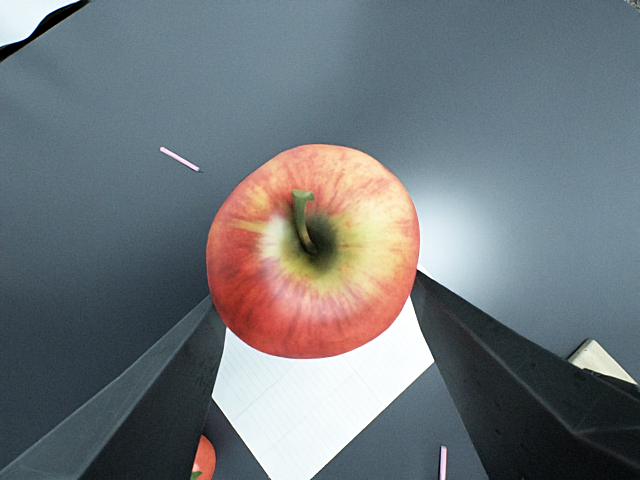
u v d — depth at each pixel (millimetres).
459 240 344
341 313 62
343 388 318
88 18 404
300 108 376
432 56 386
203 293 337
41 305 338
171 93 382
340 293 63
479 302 331
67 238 351
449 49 387
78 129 375
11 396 321
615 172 355
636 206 348
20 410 319
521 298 331
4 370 326
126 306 336
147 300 337
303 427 311
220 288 66
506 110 371
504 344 58
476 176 357
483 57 385
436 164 360
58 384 323
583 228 344
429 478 302
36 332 333
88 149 370
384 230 63
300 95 379
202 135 371
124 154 368
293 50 391
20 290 341
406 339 325
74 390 321
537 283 334
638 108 369
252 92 381
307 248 69
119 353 327
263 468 306
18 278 343
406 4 400
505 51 386
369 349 324
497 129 367
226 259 65
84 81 387
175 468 66
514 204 350
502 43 388
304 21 398
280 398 317
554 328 325
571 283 333
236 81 384
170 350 68
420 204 352
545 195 351
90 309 336
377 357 322
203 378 78
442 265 339
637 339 322
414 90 378
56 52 395
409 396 315
